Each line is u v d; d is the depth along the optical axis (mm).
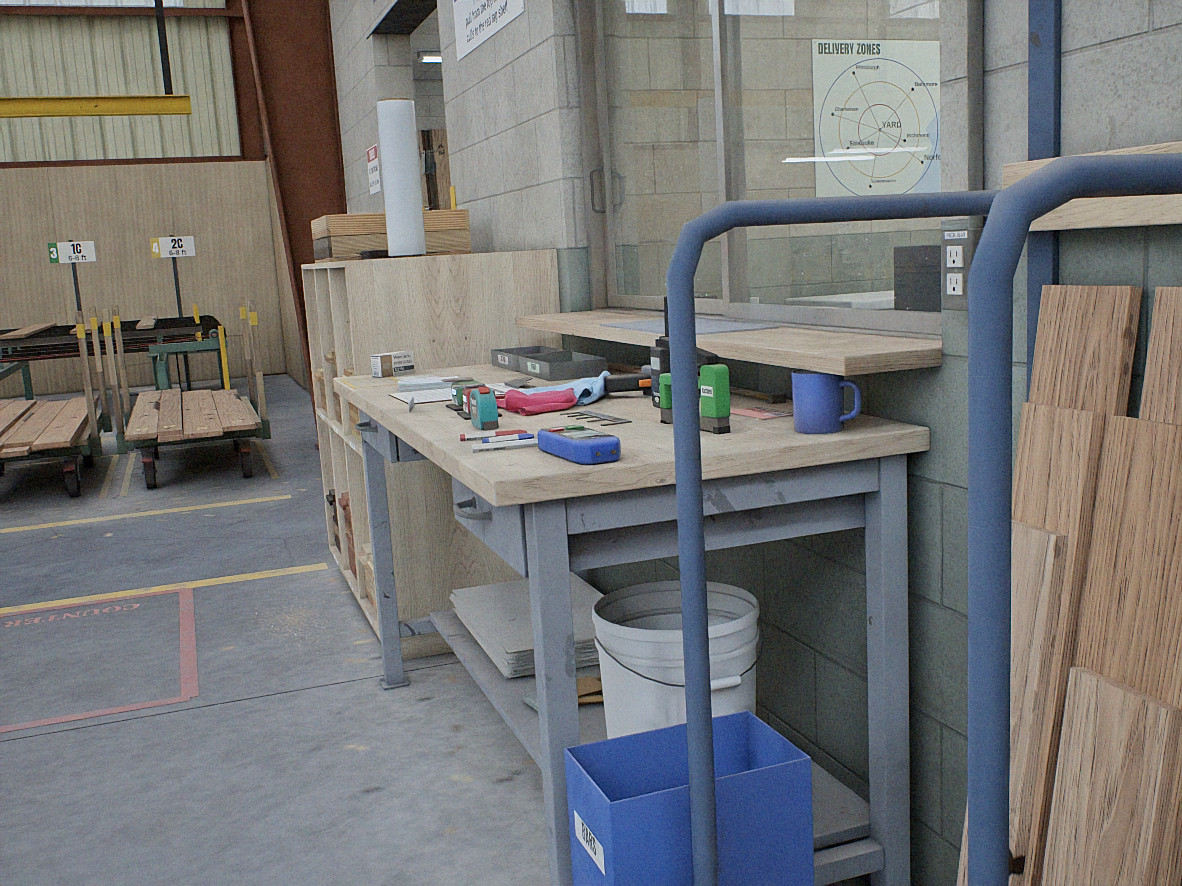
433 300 3402
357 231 3954
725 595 2181
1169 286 1356
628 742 1696
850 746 2178
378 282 3339
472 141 4308
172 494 6434
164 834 2514
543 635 1672
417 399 2558
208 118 12922
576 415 2176
